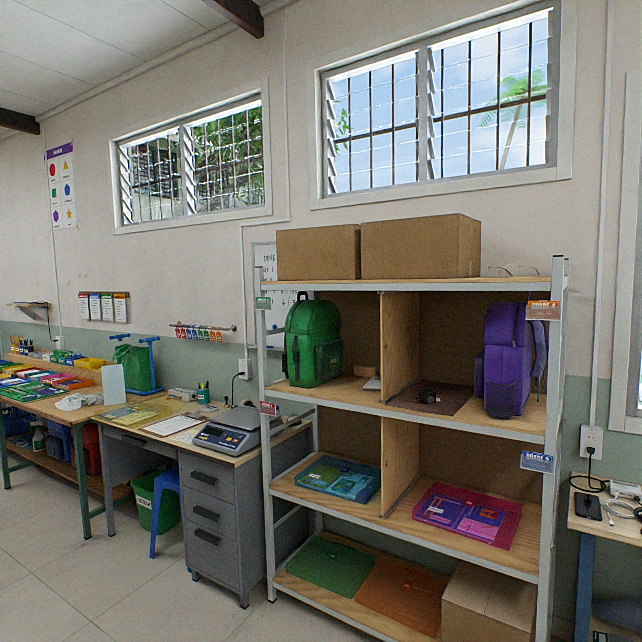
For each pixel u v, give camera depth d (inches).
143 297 119.78
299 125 85.22
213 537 76.24
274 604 77.04
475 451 71.23
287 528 85.20
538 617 51.66
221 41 94.11
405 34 71.18
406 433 70.88
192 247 106.38
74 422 92.71
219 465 73.99
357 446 84.03
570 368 63.51
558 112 62.31
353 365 82.55
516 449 67.58
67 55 102.59
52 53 101.43
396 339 65.39
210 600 78.27
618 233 58.50
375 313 78.75
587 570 52.36
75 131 130.15
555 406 48.23
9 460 141.33
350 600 71.17
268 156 89.73
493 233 67.44
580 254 61.25
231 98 94.00
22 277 160.73
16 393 113.33
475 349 69.47
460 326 70.41
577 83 59.18
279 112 87.55
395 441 66.80
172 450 81.02
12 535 99.20
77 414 97.04
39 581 83.74
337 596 72.14
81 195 131.98
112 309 127.00
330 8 78.73
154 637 70.20
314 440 88.68
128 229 119.53
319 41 80.73
